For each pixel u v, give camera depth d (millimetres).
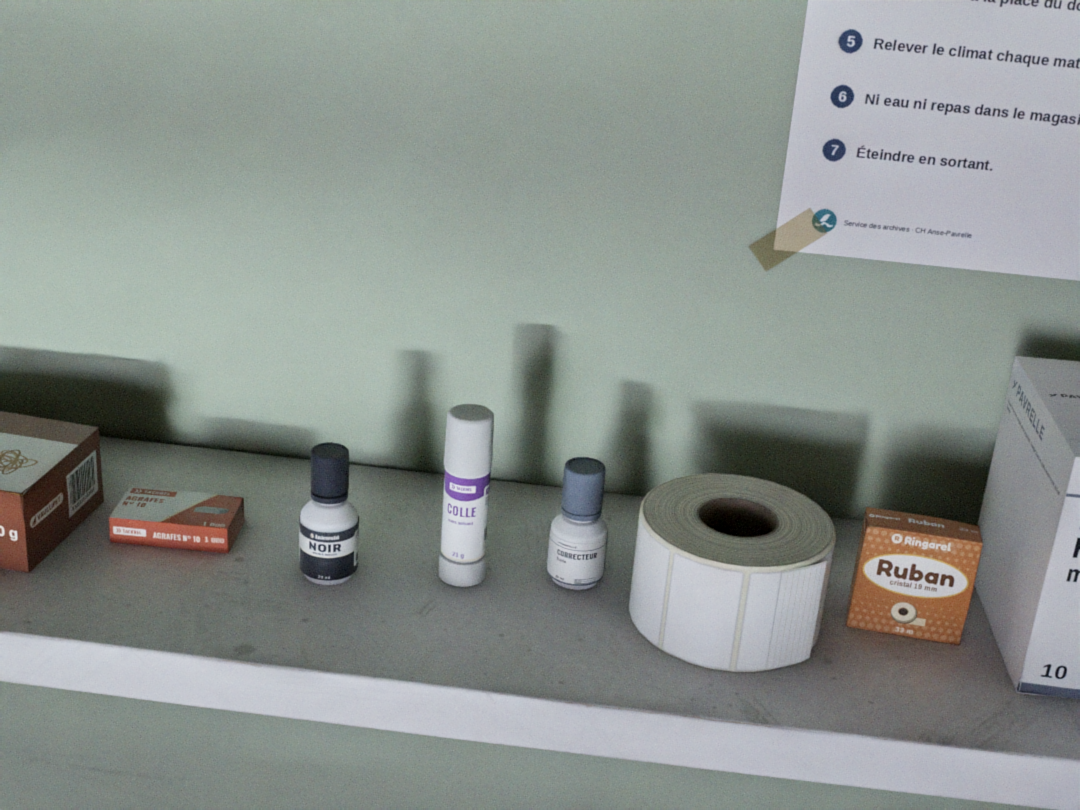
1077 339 821
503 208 826
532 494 878
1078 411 715
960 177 790
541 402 872
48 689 998
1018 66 763
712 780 970
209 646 712
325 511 755
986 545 797
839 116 784
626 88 791
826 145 791
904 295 822
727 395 858
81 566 769
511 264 839
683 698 700
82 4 803
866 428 857
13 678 720
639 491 889
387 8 787
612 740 697
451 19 786
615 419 871
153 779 1020
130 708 997
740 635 713
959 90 772
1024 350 827
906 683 724
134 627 722
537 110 801
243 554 792
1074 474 671
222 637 719
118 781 1024
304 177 831
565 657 725
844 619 774
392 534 823
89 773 1024
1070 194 788
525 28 784
